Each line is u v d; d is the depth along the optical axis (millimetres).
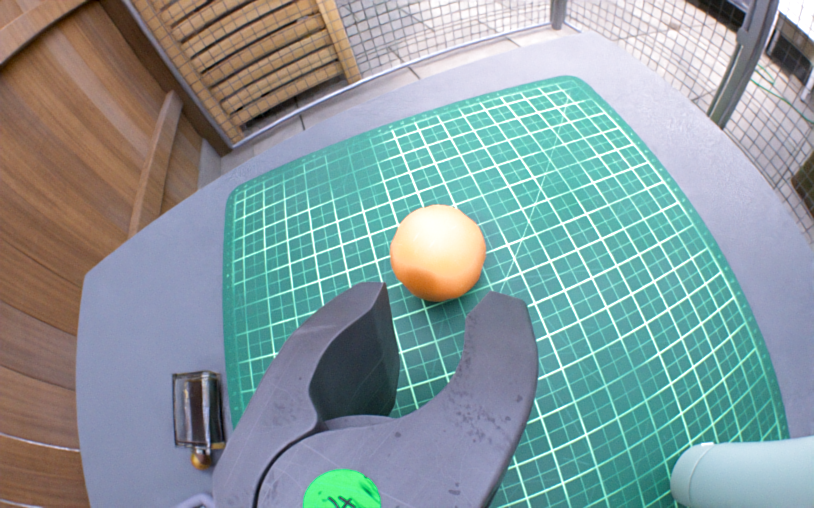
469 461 62
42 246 372
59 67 455
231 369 238
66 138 491
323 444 69
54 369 313
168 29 914
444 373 207
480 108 322
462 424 71
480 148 294
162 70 1000
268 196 324
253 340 248
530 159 277
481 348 95
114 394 249
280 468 63
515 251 238
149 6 781
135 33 815
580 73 329
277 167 344
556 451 163
